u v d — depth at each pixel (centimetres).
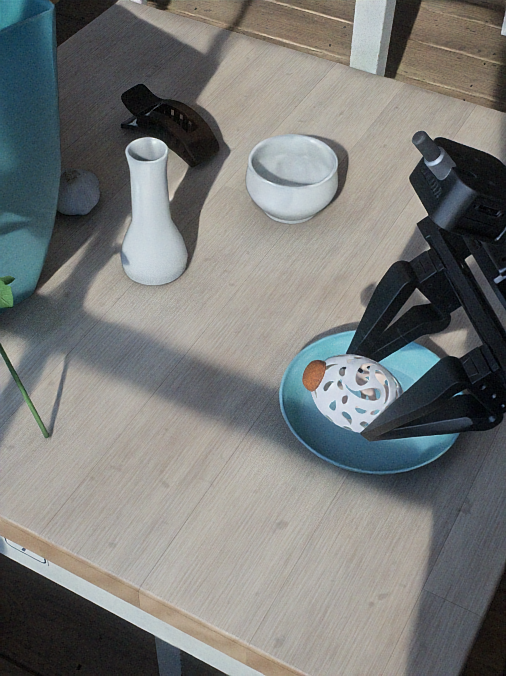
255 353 85.4
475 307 55.2
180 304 89.3
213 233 96.1
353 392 81.9
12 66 69.8
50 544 72.3
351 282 91.7
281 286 91.2
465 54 263.4
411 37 268.1
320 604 69.2
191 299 89.8
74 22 270.1
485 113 111.1
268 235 96.0
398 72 256.2
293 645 67.0
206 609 68.7
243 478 76.4
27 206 79.5
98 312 88.4
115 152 104.8
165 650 112.8
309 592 69.8
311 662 66.2
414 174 50.1
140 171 83.0
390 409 56.3
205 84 114.0
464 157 49.4
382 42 214.8
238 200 99.6
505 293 53.8
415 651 66.9
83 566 71.6
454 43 266.3
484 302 58.1
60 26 268.4
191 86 113.7
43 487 75.4
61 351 85.1
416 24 272.8
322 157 98.2
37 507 74.2
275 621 68.2
